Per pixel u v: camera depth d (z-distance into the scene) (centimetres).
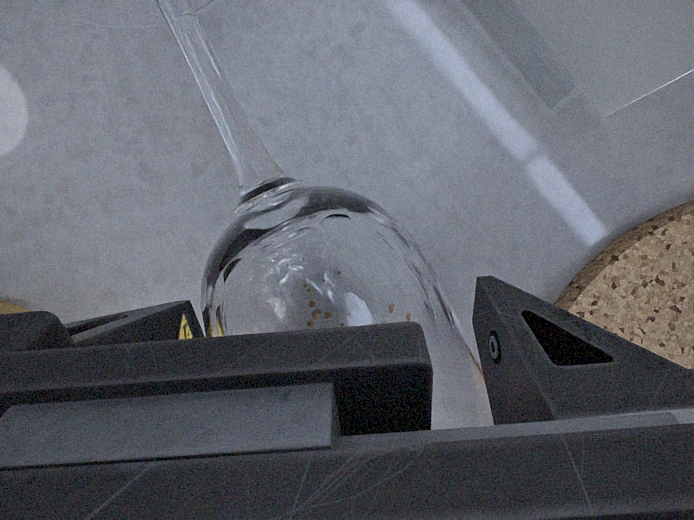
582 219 15.2
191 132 14.9
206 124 14.8
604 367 7.2
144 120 14.8
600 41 12.5
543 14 13.2
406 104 14.7
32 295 15.9
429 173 15.0
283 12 14.2
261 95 14.7
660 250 14.4
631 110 14.6
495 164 15.0
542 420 6.9
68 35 14.4
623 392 6.7
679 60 11.3
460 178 15.1
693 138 14.7
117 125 14.9
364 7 14.2
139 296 15.9
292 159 15.0
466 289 15.7
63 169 15.1
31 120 14.9
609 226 15.3
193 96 14.7
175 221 15.4
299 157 15.0
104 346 5.1
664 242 14.3
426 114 14.7
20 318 5.7
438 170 15.0
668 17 10.7
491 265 15.5
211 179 15.2
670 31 10.9
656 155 14.8
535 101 14.6
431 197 15.2
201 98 14.7
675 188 15.0
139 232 15.5
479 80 14.5
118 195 15.3
